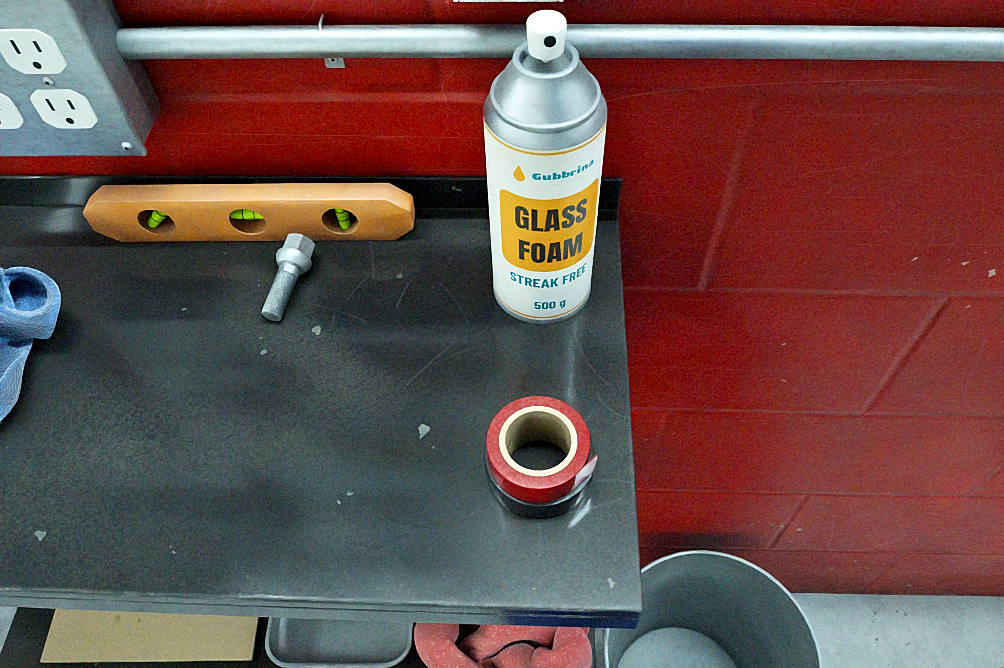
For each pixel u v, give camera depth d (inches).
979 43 16.83
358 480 17.63
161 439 18.36
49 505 17.44
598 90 15.64
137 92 18.61
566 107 14.99
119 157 21.51
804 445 33.90
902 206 21.97
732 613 45.39
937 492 37.41
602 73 18.75
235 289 20.95
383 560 16.55
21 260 21.76
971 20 17.20
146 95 19.04
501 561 16.47
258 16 17.80
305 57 17.77
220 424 18.55
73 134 18.46
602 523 16.91
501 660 26.24
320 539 16.85
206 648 28.25
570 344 19.65
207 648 28.25
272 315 19.95
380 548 16.70
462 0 15.94
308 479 17.67
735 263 24.24
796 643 40.65
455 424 18.41
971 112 19.23
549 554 16.54
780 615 41.55
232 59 18.77
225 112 20.11
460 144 20.72
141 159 21.54
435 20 17.74
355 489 17.51
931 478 36.17
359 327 20.12
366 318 20.28
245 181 21.89
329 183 20.88
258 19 17.86
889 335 27.05
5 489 17.69
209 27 17.62
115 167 21.82
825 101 19.15
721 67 18.48
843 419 31.94
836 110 19.36
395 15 17.67
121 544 16.87
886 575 47.38
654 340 27.80
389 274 21.12
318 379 19.23
